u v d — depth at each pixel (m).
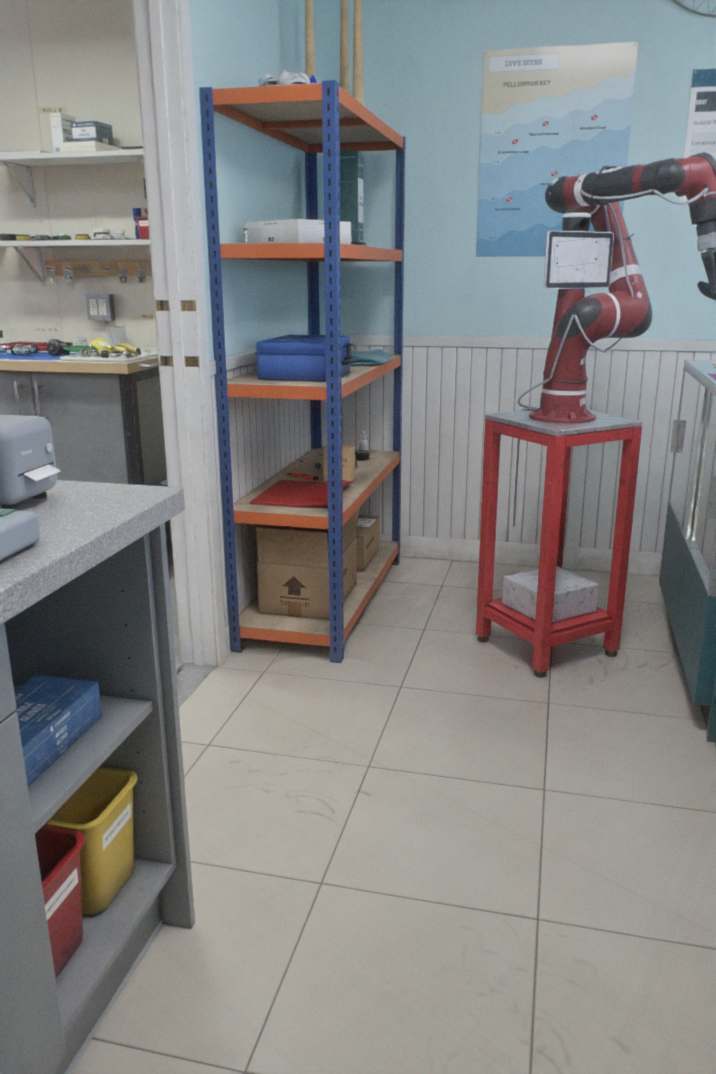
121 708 1.478
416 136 3.314
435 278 3.459
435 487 3.726
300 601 2.907
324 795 2.101
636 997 1.516
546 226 3.300
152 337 3.824
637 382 3.398
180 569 2.704
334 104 2.289
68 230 3.764
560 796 2.096
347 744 2.328
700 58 3.018
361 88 2.918
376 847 1.912
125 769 1.564
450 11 3.157
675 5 2.988
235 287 2.721
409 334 3.552
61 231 3.773
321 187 3.456
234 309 2.725
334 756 2.271
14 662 1.551
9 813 1.063
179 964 1.591
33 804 1.213
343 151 3.058
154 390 3.557
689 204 2.315
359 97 2.923
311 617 2.916
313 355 2.611
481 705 2.535
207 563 2.675
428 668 2.771
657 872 1.831
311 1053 1.409
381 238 3.461
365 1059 1.398
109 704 1.492
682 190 2.258
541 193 3.269
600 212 2.622
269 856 1.883
